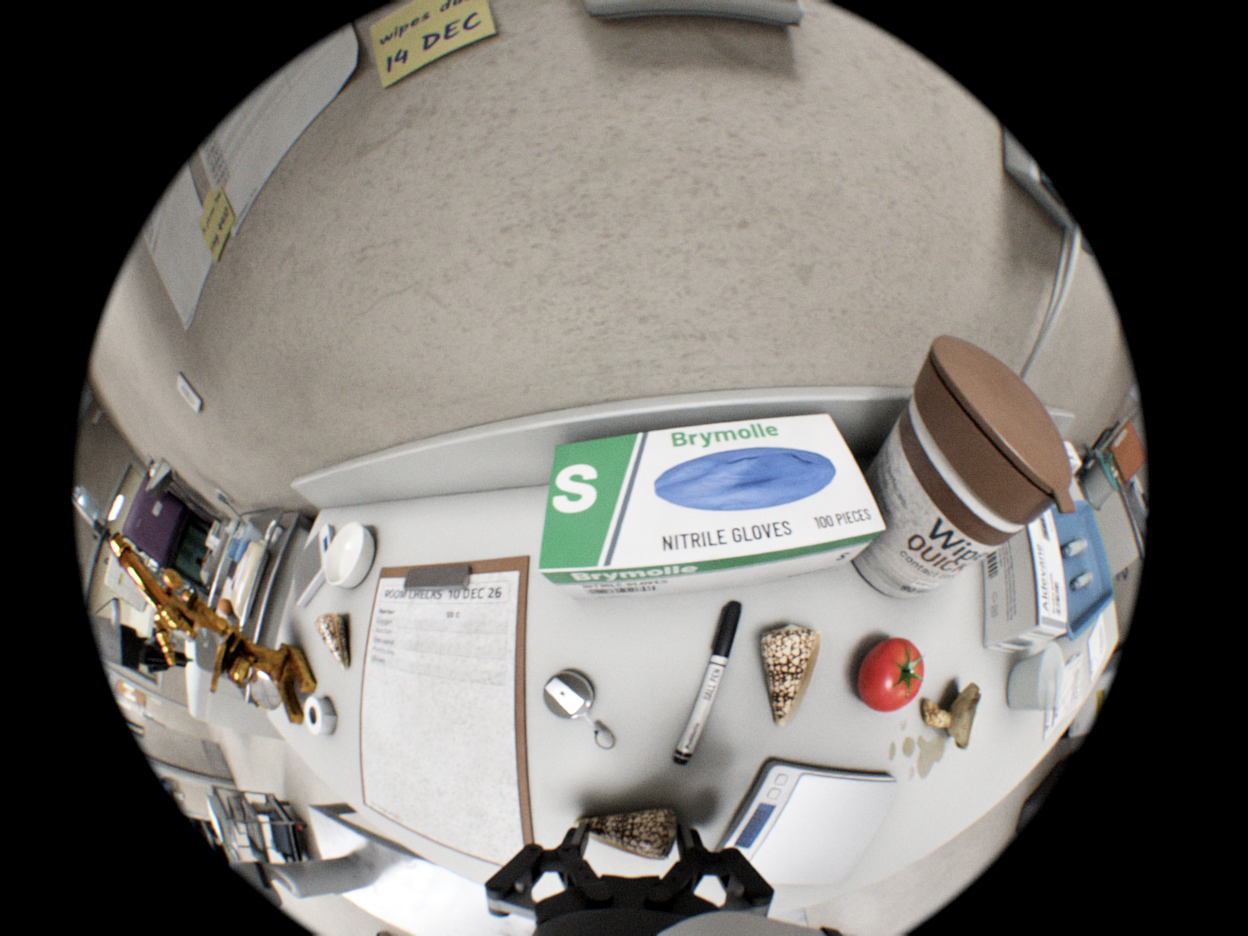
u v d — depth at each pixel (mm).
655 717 184
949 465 95
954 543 103
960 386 76
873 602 185
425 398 253
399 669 232
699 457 212
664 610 232
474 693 211
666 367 225
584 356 220
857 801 84
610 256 154
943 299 114
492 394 252
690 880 60
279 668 215
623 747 174
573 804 148
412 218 117
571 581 207
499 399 257
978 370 75
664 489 201
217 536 658
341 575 321
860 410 212
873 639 168
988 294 81
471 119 68
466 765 170
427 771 165
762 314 177
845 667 165
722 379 230
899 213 79
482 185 108
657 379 236
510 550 296
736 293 168
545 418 260
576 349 215
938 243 80
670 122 77
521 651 231
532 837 127
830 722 144
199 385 157
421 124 61
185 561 583
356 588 309
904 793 73
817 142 64
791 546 163
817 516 168
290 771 609
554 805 148
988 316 97
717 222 128
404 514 365
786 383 225
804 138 65
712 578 204
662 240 143
